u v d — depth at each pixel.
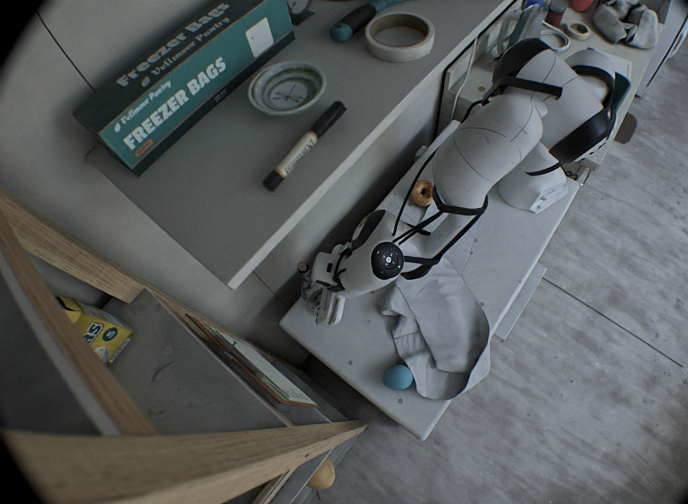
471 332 0.931
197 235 0.360
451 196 0.589
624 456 1.462
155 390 0.489
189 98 0.403
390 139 1.167
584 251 1.908
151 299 0.551
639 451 1.462
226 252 0.349
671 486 1.368
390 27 0.486
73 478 0.109
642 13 1.274
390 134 1.146
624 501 1.378
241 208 0.370
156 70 0.369
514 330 1.757
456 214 0.623
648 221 1.956
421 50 0.441
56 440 0.120
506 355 1.708
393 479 1.514
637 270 1.836
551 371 1.658
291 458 0.383
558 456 1.496
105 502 0.113
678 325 1.689
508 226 1.062
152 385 0.492
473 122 0.525
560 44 1.342
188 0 0.423
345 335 0.956
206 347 0.522
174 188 0.389
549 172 0.930
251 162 0.396
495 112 0.498
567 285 1.834
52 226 0.397
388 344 0.938
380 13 0.504
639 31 1.277
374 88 0.433
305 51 0.476
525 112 0.484
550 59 0.506
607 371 1.632
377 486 1.506
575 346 1.698
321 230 1.119
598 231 1.953
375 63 0.454
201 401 0.479
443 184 0.578
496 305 0.962
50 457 0.108
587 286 1.822
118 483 0.128
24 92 0.324
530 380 1.649
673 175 2.081
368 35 0.452
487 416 1.598
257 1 0.413
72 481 0.108
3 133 0.326
